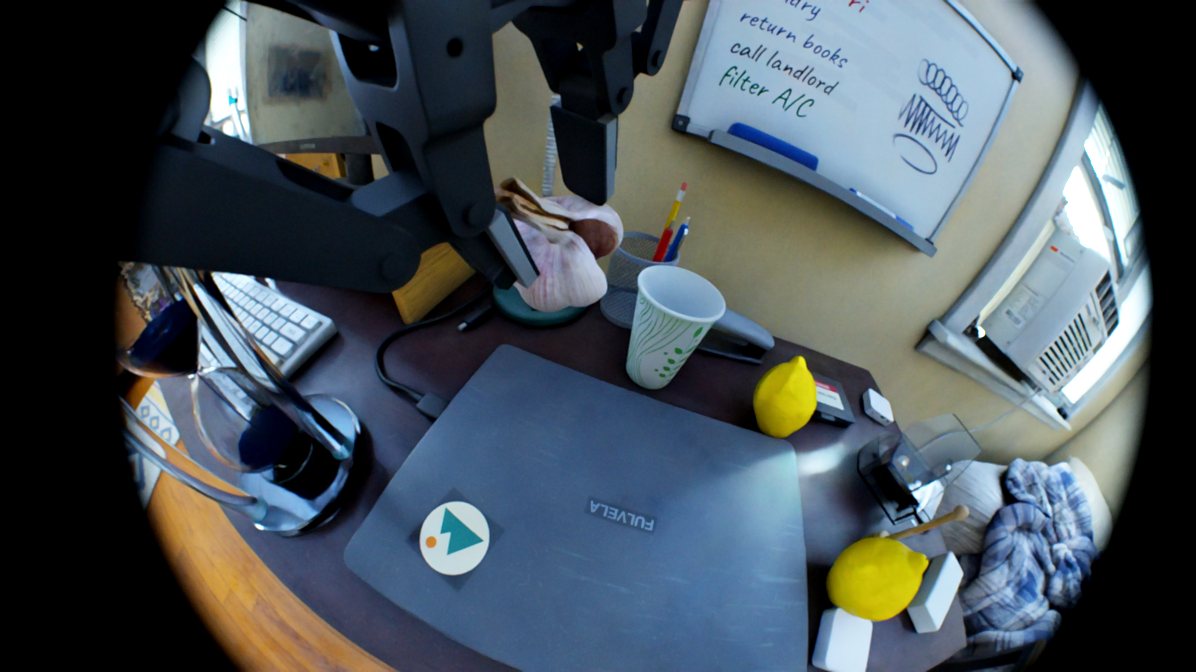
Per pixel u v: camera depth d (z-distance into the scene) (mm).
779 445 227
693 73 256
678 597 125
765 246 399
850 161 279
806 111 257
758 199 356
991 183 216
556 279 99
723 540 157
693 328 204
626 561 137
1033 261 262
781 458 217
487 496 146
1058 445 542
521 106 319
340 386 178
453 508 133
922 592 128
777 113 269
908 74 181
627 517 159
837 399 304
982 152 191
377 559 95
